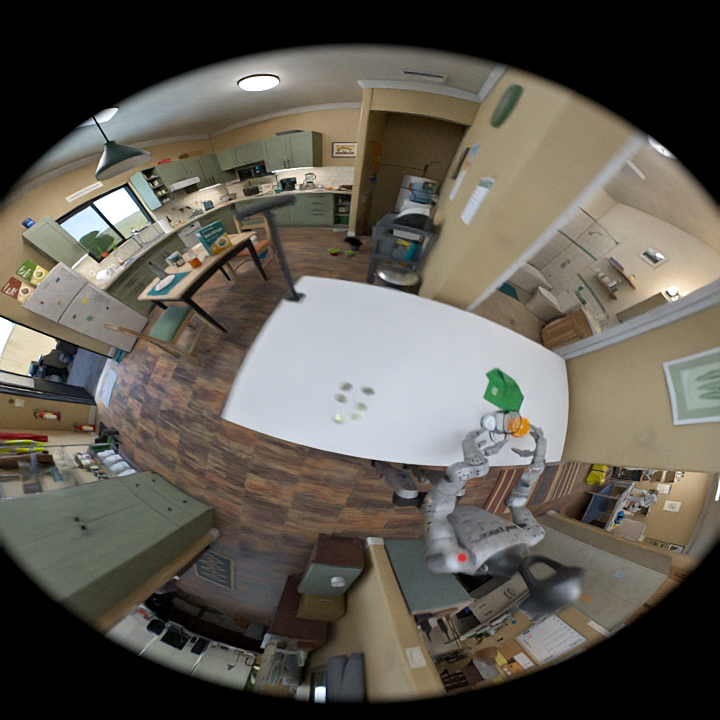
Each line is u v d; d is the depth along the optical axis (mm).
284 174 1002
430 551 179
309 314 622
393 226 825
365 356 586
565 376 657
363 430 516
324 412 524
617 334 339
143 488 553
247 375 539
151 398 1134
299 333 596
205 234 590
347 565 526
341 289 670
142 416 1054
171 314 934
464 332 652
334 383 553
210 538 620
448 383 580
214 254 797
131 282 862
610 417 346
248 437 1166
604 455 290
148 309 1361
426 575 398
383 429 521
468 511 324
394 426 526
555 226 151
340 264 1769
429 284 877
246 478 1050
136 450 908
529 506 1002
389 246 1270
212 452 1083
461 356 616
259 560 681
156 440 1010
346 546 774
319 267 1733
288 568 678
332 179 1193
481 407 562
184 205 795
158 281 728
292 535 887
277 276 1660
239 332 1419
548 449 518
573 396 654
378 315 640
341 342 595
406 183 1005
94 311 526
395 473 692
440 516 275
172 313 937
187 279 726
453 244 555
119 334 970
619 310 595
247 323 1452
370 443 505
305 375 554
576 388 644
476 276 527
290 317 613
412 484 580
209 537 620
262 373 545
